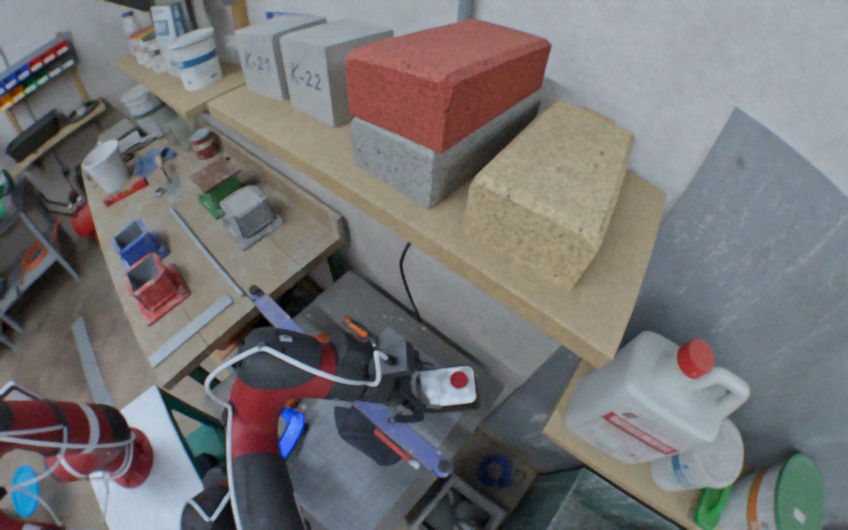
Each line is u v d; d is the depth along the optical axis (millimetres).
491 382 864
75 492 988
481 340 918
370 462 725
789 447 347
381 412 606
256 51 375
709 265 356
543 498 1018
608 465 492
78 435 369
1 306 1282
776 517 258
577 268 222
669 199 358
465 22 302
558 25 319
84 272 1876
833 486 268
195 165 1264
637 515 871
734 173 273
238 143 1265
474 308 840
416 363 578
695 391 352
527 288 242
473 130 260
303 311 974
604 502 980
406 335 942
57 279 1813
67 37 1211
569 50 332
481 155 306
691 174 318
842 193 172
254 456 387
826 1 97
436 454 561
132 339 1608
